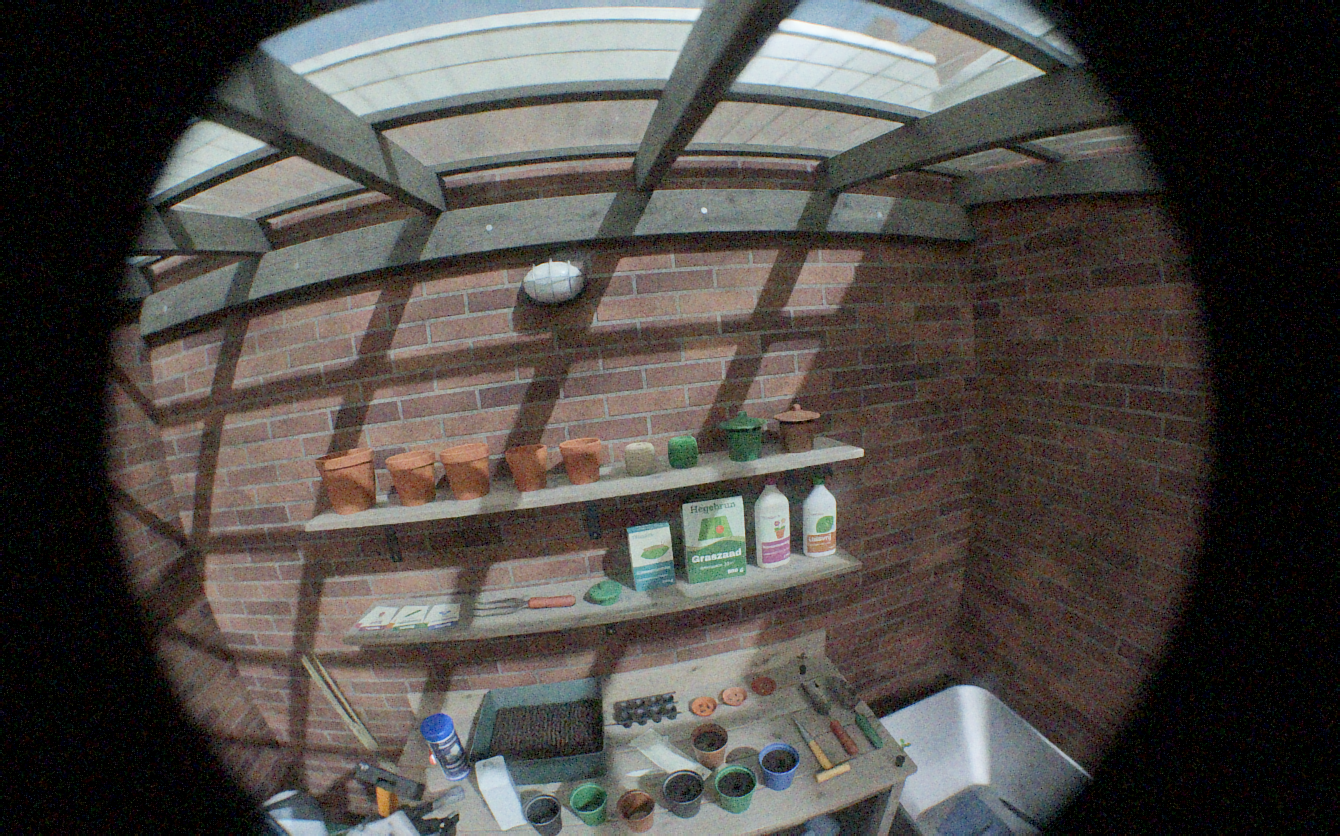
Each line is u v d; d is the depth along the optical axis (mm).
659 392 1145
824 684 1191
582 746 1002
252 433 967
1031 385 1085
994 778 1029
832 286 1184
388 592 1095
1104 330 810
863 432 1264
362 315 989
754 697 1189
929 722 1239
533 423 1103
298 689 1079
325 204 924
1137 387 733
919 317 1246
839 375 1224
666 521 1117
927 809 1027
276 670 1058
